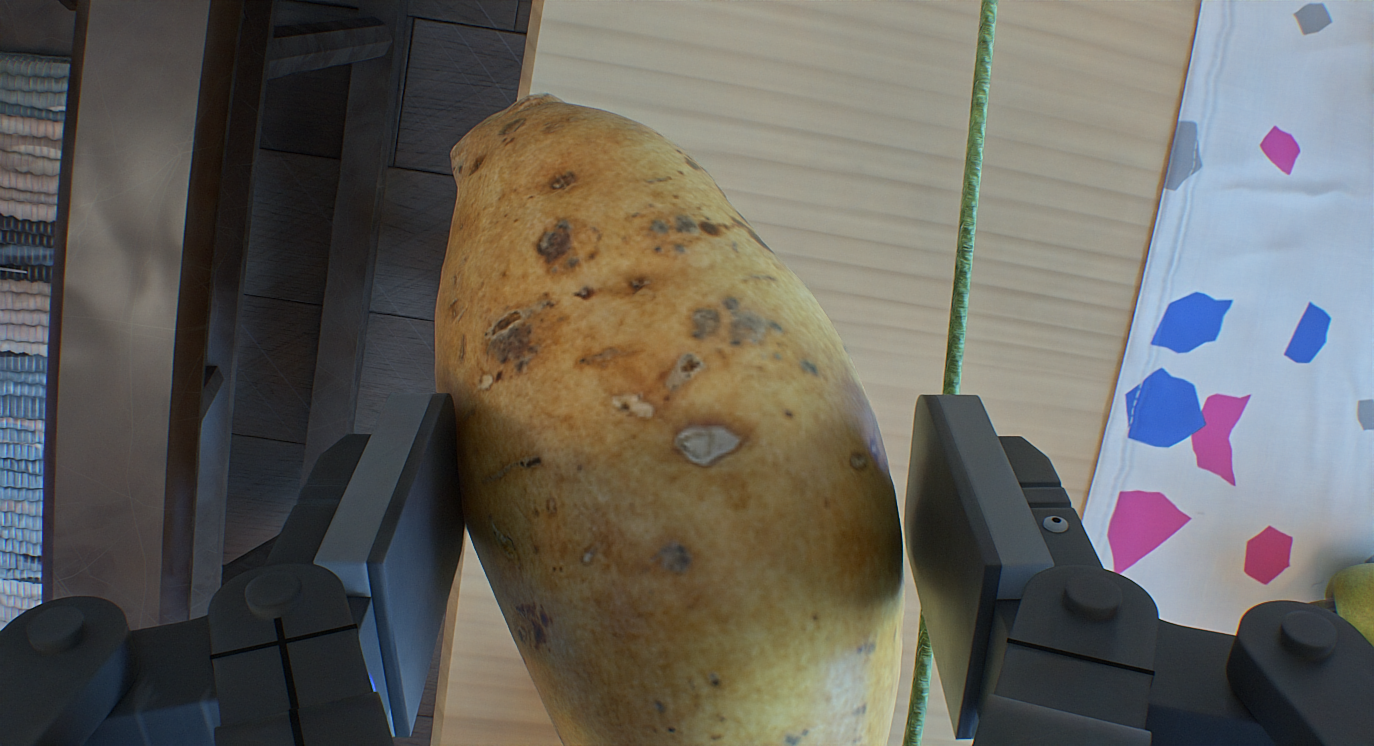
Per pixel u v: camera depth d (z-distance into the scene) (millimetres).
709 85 300
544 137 152
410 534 120
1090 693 90
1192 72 307
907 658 343
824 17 298
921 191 310
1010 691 91
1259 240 319
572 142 149
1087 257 318
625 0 293
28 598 606
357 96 950
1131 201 315
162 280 380
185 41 362
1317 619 95
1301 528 342
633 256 138
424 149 1018
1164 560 341
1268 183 316
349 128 958
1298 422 334
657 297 135
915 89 304
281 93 997
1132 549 339
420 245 1037
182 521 406
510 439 135
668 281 136
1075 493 334
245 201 605
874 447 140
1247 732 93
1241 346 327
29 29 564
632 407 131
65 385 386
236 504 1081
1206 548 341
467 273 146
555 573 130
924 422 137
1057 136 309
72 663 94
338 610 101
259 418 1064
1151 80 307
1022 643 96
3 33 563
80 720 91
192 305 387
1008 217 314
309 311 1044
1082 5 301
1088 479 334
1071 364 325
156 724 97
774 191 308
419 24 992
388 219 1030
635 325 133
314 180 1017
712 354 131
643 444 128
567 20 294
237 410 1060
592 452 129
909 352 321
